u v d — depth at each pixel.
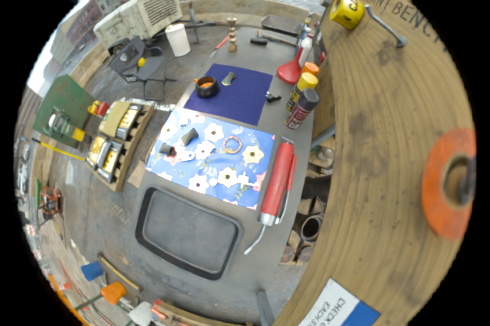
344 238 0.176
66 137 0.951
